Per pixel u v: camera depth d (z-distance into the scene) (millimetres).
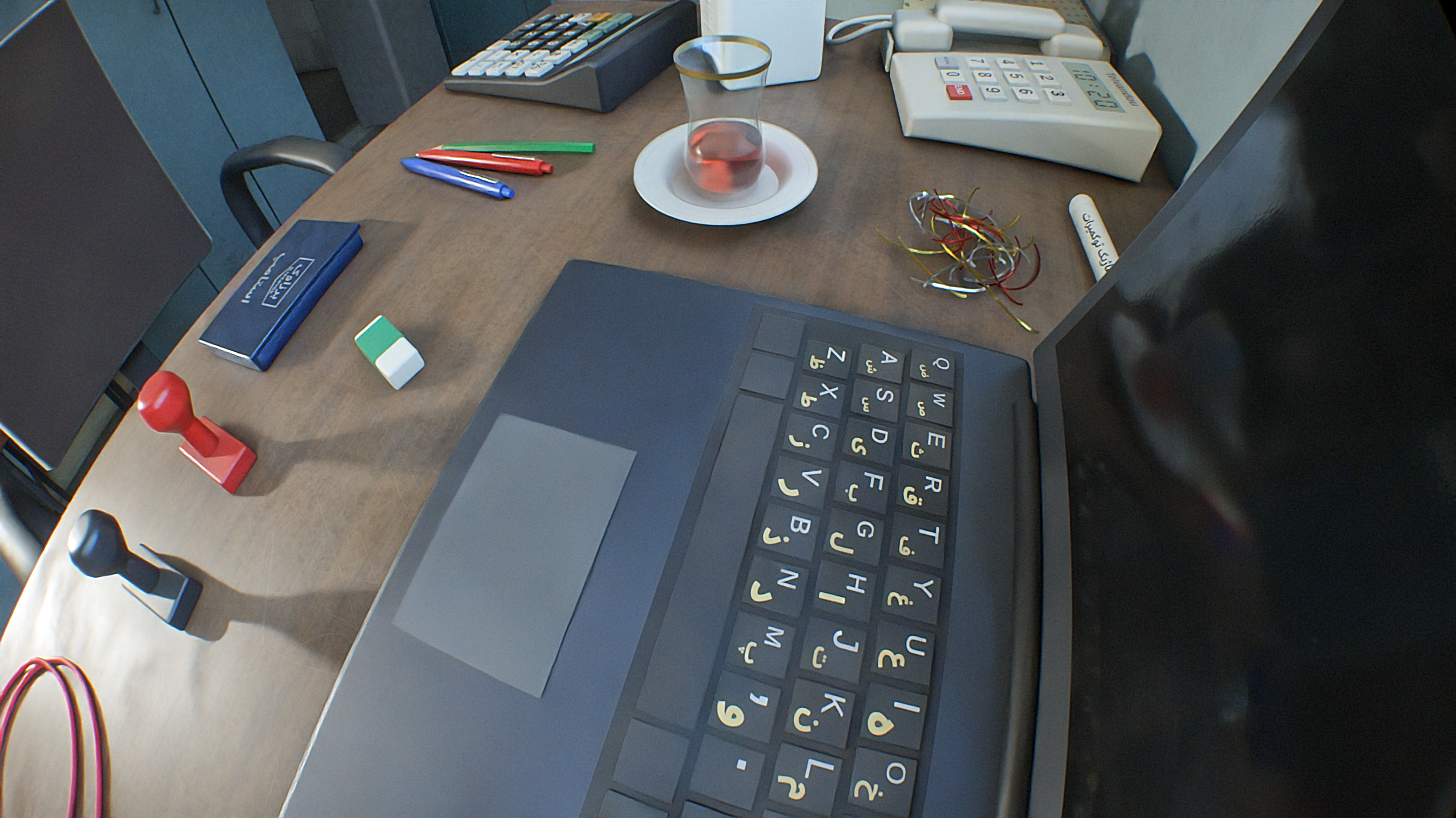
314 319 291
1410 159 56
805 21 376
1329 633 64
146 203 545
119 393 1031
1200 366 122
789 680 162
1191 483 116
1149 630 115
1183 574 110
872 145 358
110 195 486
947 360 226
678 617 174
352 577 203
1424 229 53
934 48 401
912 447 204
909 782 142
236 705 171
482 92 434
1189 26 318
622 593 180
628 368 232
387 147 405
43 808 125
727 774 147
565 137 381
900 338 235
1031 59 370
